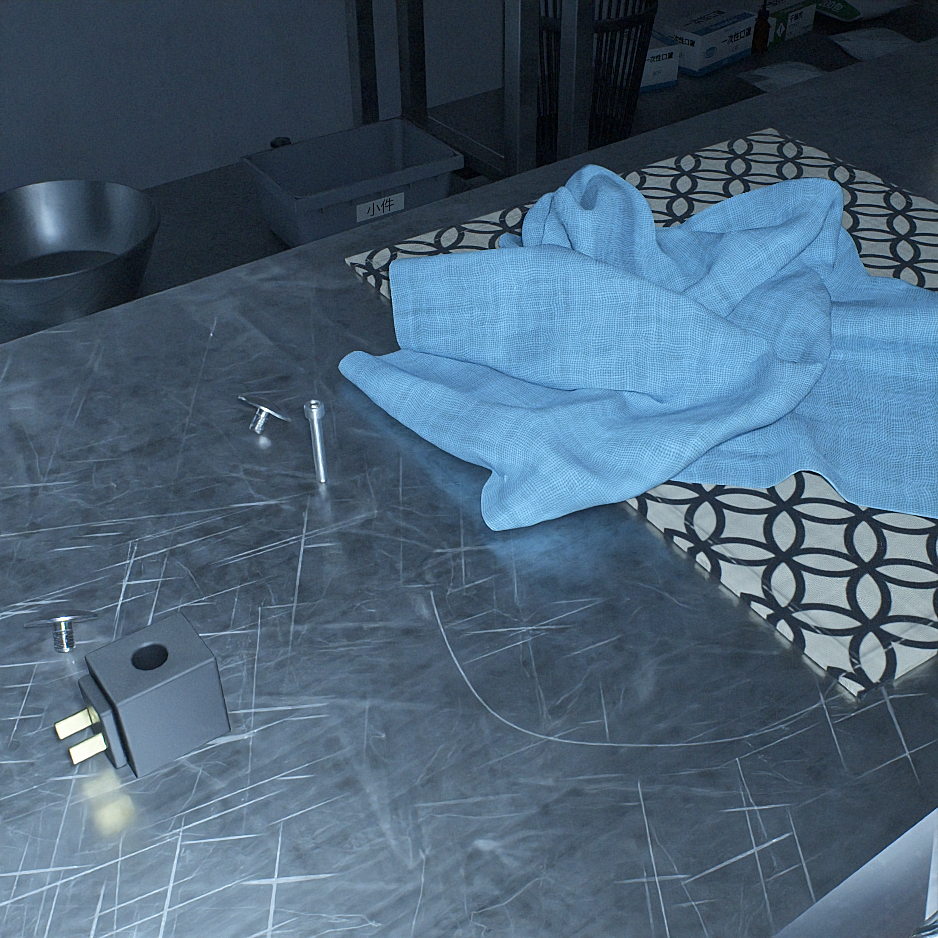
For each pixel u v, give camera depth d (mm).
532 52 1807
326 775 319
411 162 2035
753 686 341
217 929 284
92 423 446
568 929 283
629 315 435
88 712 317
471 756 323
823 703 336
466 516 401
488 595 372
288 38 2208
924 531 388
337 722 333
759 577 372
